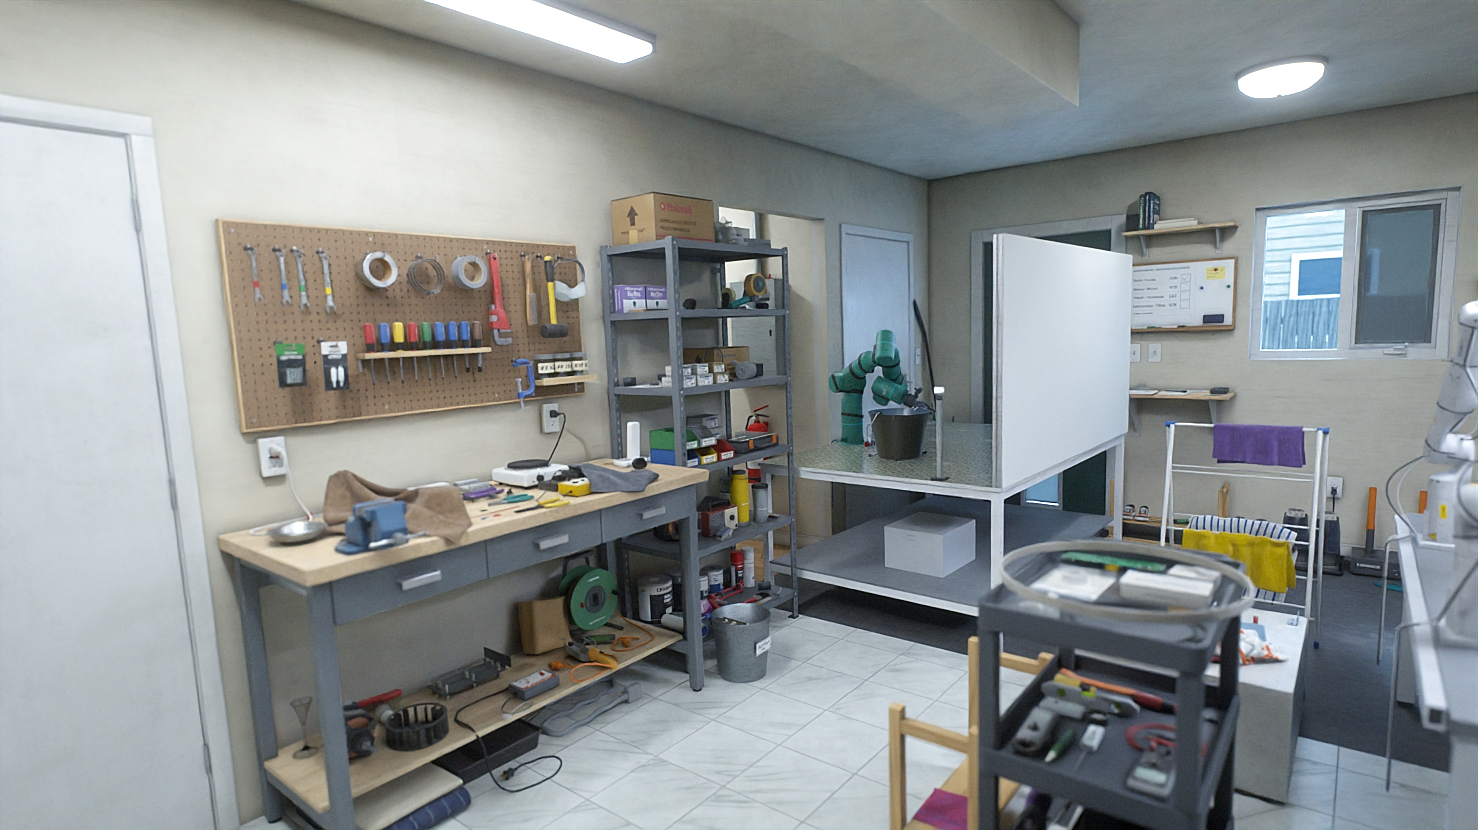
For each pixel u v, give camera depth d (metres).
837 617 3.881
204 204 2.219
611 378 3.393
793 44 2.894
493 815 2.379
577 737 2.820
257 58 2.305
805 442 5.009
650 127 3.559
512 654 3.068
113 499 2.092
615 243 3.324
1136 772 1.625
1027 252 3.264
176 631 2.219
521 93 3.017
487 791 2.506
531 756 2.705
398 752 2.369
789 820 2.301
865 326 5.173
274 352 2.356
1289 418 4.566
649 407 3.642
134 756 2.157
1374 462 4.344
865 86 3.440
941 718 2.857
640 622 3.355
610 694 3.146
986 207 5.536
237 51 2.264
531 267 3.061
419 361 2.719
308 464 2.474
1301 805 2.280
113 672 2.111
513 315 3.008
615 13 2.552
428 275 2.729
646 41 2.742
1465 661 1.618
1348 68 3.444
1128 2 2.621
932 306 5.883
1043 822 1.836
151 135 2.107
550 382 3.028
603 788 2.498
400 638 2.742
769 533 4.078
